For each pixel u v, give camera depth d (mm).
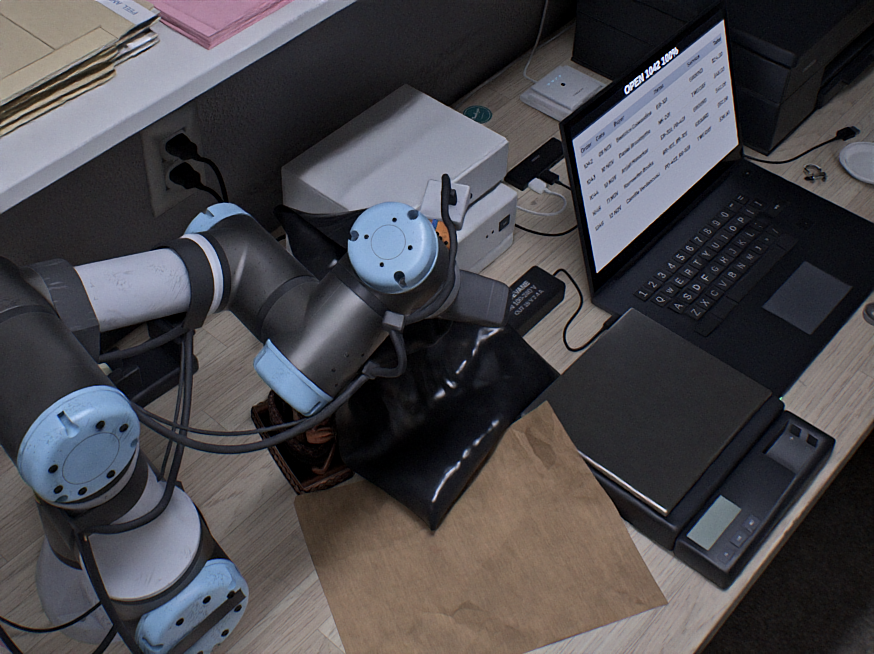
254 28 966
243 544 1174
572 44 1776
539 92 1655
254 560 1161
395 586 1139
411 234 895
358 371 935
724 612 1119
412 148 1375
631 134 1386
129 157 1268
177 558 905
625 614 1116
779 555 1996
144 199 1313
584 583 1139
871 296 1405
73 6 935
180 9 964
